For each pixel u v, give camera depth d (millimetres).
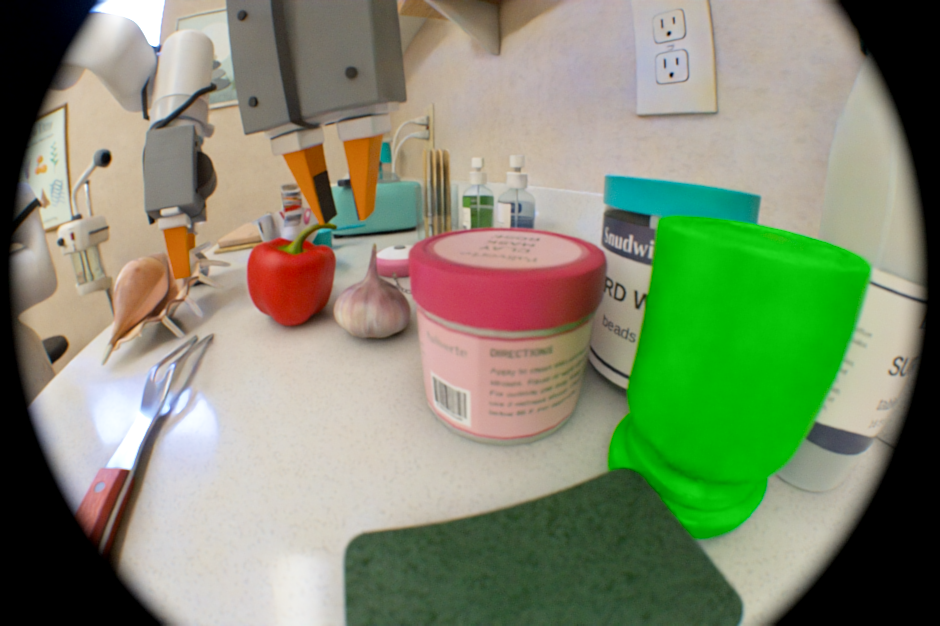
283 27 111
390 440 137
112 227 831
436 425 148
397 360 204
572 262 121
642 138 249
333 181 1256
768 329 51
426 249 144
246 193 1106
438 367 134
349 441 135
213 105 914
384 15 130
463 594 51
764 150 150
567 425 145
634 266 144
